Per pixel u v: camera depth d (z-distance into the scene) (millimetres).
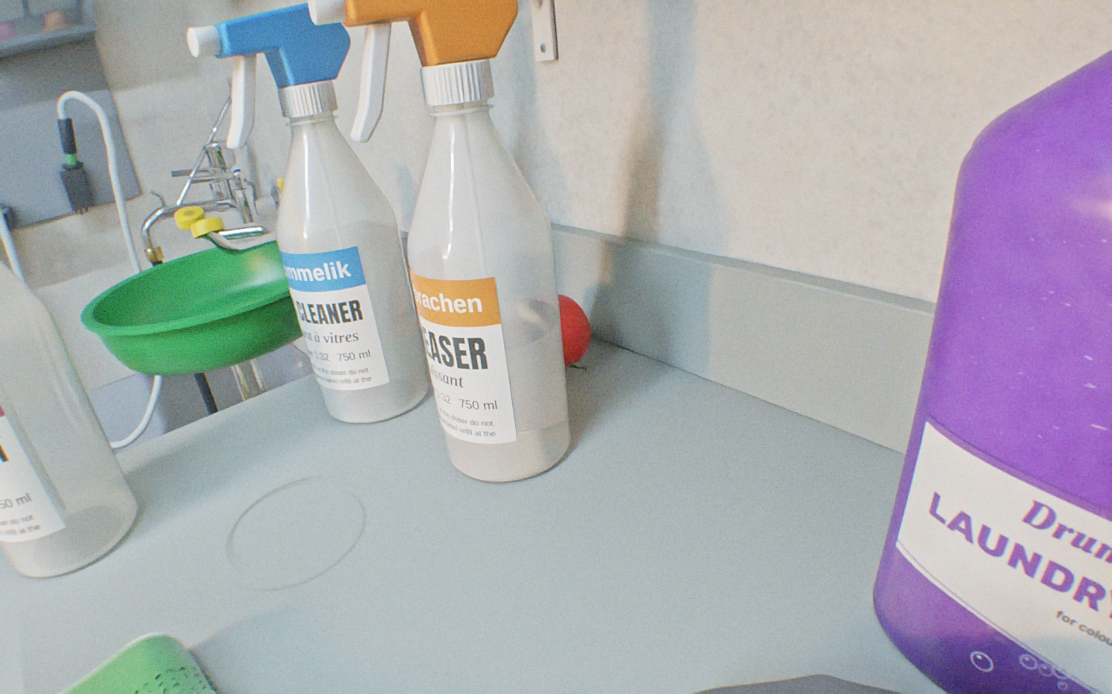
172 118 1304
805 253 368
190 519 357
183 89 1301
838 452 351
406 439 413
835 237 349
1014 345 158
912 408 328
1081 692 161
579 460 372
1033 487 162
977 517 181
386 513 346
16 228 1151
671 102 403
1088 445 146
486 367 321
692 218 424
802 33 319
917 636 216
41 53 1089
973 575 187
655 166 433
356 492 367
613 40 420
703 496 332
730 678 233
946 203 294
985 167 157
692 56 377
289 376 1588
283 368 1611
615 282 479
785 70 335
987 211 158
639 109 425
